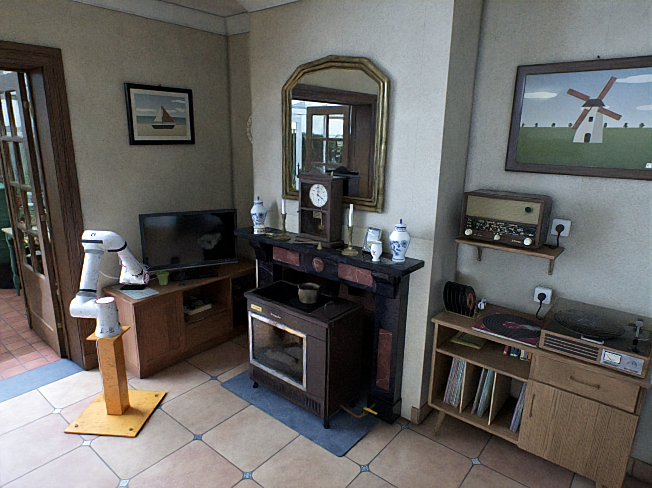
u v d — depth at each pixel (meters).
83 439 2.494
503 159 2.414
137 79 3.139
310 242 2.667
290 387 2.713
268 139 3.050
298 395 2.677
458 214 2.588
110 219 3.164
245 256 4.072
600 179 2.136
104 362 2.598
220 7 3.230
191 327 3.342
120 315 3.092
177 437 2.523
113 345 2.564
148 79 3.203
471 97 2.432
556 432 2.069
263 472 2.275
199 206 3.750
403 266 2.308
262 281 3.233
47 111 2.732
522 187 2.378
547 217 2.243
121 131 3.115
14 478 2.204
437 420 2.556
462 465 2.348
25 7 2.549
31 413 2.710
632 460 2.271
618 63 1.990
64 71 2.766
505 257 2.509
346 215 2.728
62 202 2.880
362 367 3.230
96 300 2.537
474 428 2.647
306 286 2.750
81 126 2.901
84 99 2.886
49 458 2.343
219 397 2.910
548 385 2.056
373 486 2.197
